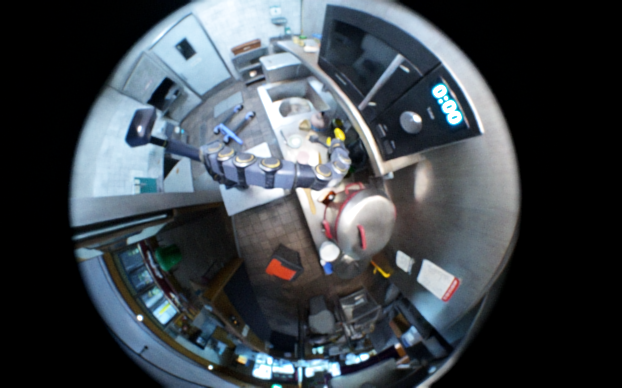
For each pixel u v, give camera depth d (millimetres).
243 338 699
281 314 1834
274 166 202
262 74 1186
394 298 1844
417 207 362
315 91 662
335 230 479
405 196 449
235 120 1464
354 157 593
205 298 619
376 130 197
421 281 264
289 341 1696
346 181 712
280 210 1595
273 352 1076
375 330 1683
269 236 1633
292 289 1730
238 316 931
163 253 1161
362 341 971
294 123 679
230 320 724
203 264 1737
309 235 1623
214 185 1350
